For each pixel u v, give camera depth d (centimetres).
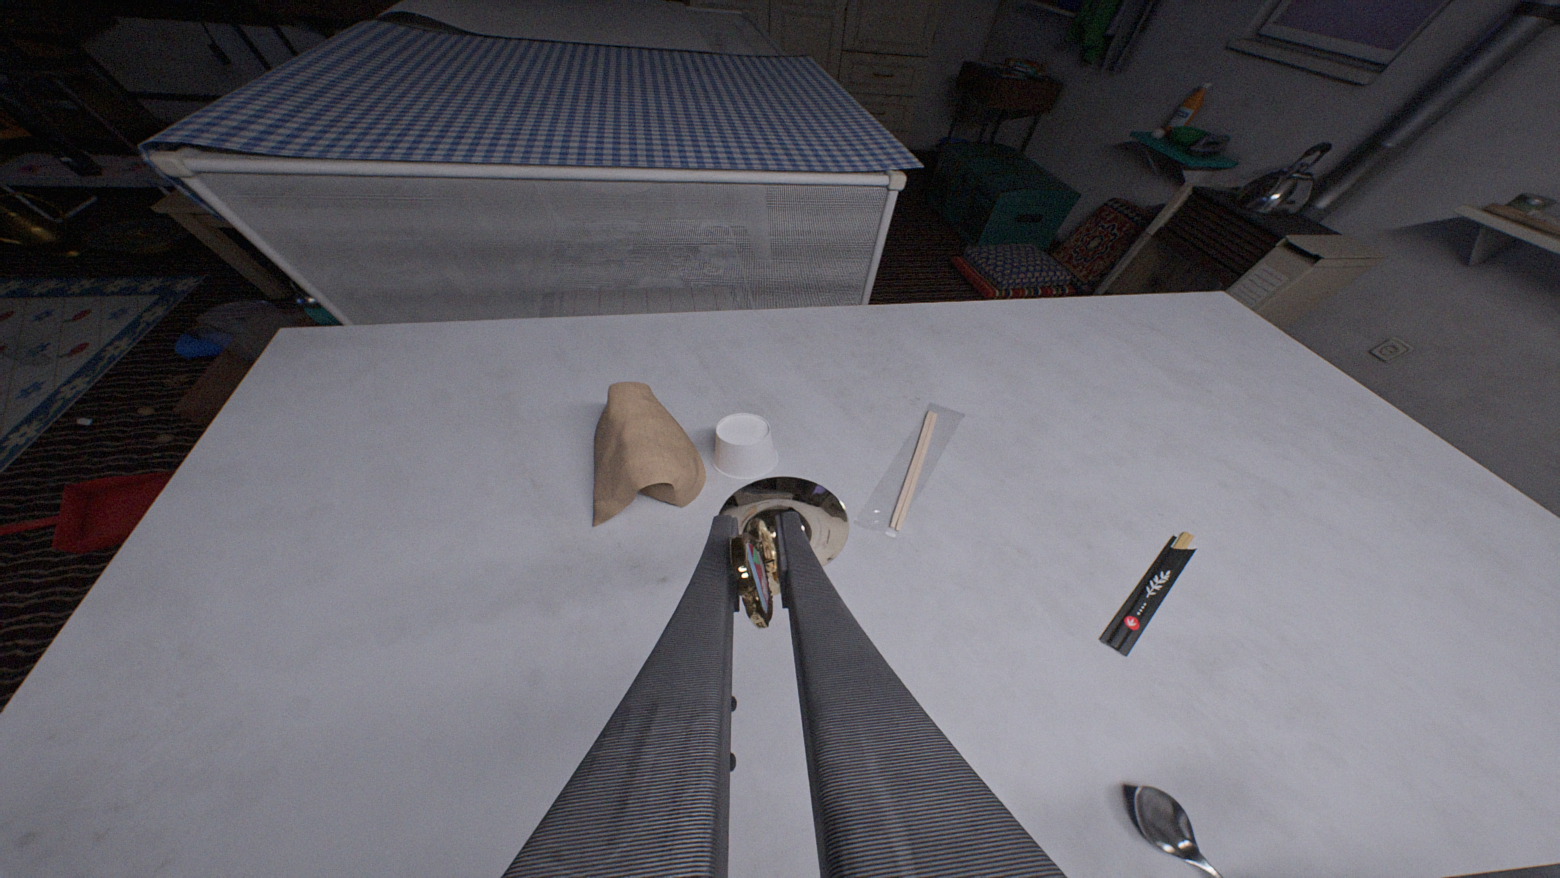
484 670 39.4
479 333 67.4
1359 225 157.1
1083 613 47.7
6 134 214.2
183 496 47.1
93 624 39.0
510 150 72.3
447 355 63.8
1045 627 46.4
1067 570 50.8
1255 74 177.7
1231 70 184.9
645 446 45.2
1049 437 64.1
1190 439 66.5
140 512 122.5
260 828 32.0
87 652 37.7
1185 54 200.0
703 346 70.1
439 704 37.6
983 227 250.5
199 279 187.1
